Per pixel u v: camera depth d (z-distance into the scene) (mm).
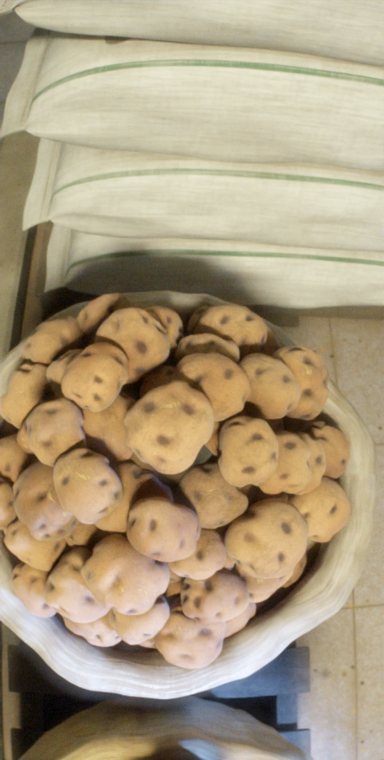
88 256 1222
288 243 1137
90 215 1061
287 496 703
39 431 561
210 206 1025
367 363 1536
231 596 581
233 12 641
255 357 649
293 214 1042
